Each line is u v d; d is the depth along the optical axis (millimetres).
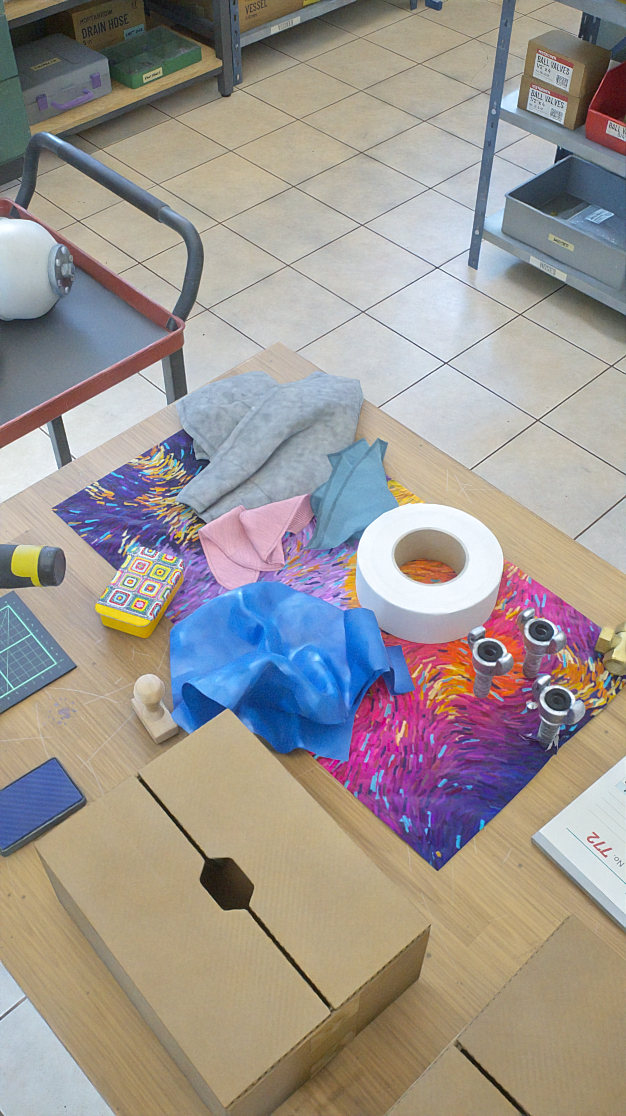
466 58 3824
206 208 3180
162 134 3472
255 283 2932
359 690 1053
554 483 2421
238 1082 734
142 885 827
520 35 3947
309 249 3037
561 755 1031
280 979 780
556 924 922
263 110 3576
